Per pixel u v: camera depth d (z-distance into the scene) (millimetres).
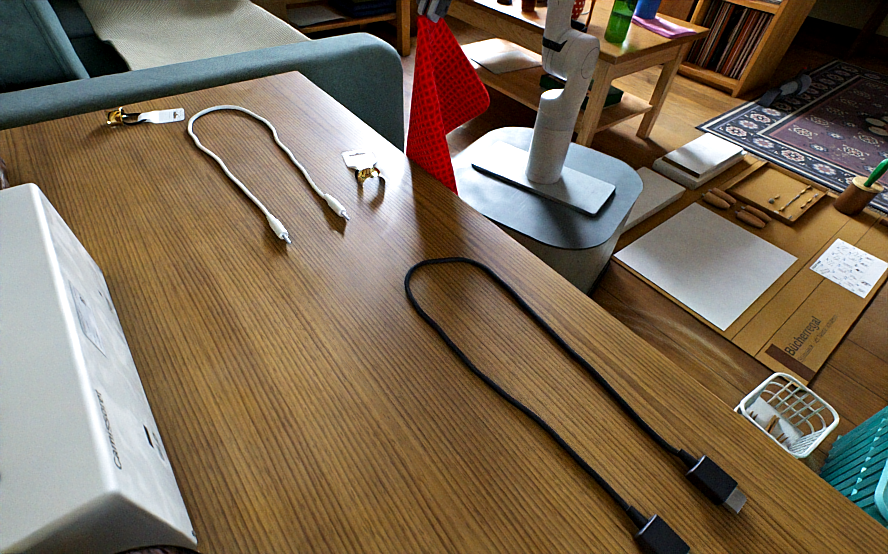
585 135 1619
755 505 279
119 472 186
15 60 674
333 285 389
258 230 434
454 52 479
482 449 293
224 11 1283
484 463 287
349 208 468
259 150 537
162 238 418
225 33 1192
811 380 1095
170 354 330
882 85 2592
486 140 1231
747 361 1124
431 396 319
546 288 402
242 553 244
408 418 306
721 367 1106
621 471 289
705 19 2369
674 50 1654
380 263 412
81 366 212
